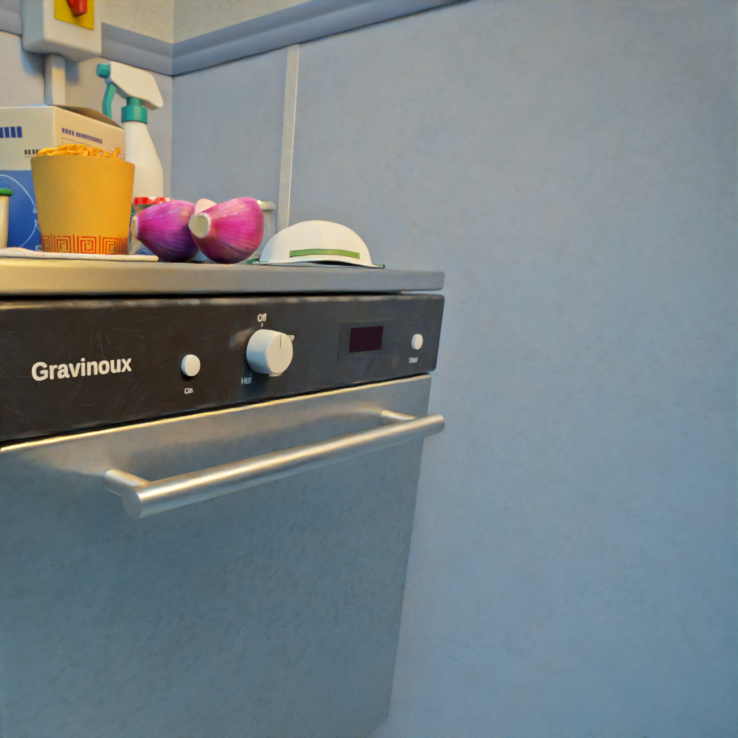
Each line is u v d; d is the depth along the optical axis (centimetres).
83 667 52.2
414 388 76.8
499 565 92.2
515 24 79.5
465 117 85.4
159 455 52.6
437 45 86.4
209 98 115.8
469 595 96.3
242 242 62.2
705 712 77.3
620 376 77.8
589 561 83.7
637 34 71.2
